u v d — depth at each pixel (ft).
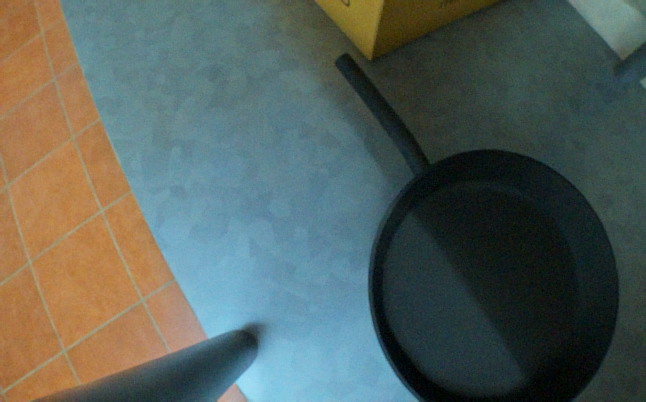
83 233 1.949
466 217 1.105
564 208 1.055
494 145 1.191
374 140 1.183
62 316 1.818
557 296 1.044
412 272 1.058
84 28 1.308
